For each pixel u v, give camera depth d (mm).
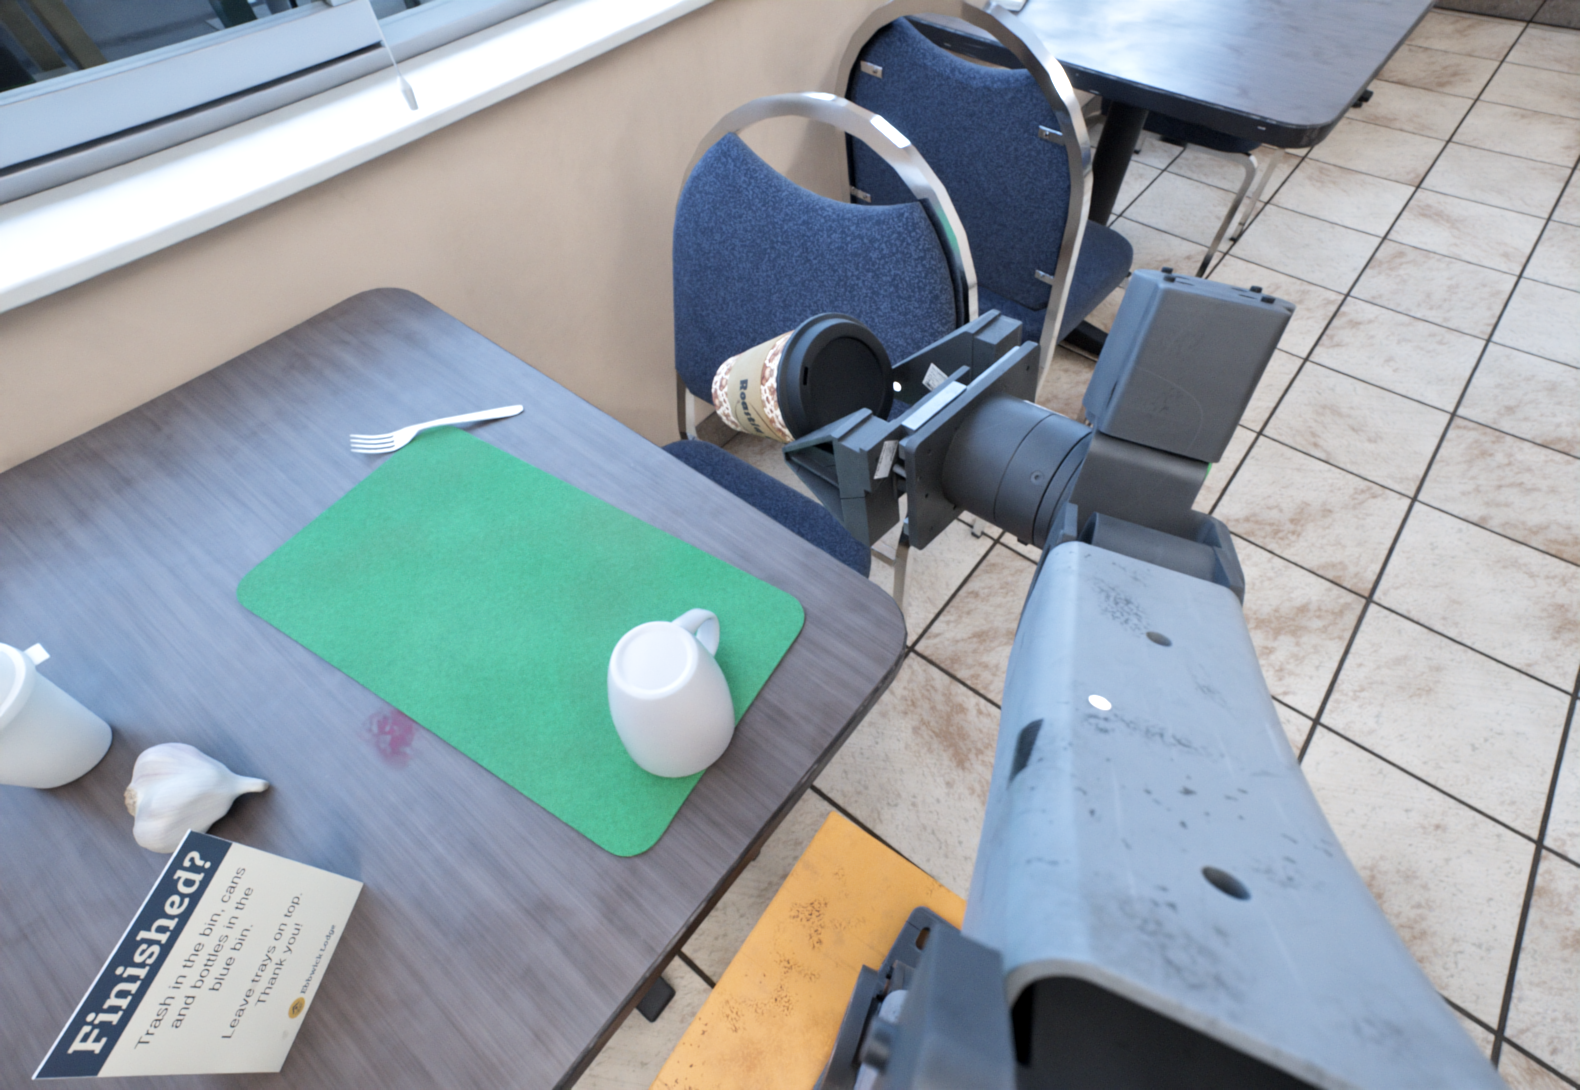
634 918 468
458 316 1009
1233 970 89
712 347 968
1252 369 259
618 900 474
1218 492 1638
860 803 1255
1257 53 1158
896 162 716
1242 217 2113
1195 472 281
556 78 947
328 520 647
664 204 1200
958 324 774
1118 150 1510
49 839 500
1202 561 242
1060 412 1782
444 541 634
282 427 716
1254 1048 80
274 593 605
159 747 481
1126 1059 91
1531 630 1438
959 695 1366
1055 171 958
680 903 473
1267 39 1184
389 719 545
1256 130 1063
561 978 449
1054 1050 90
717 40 1117
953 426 349
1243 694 171
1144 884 102
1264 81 1107
